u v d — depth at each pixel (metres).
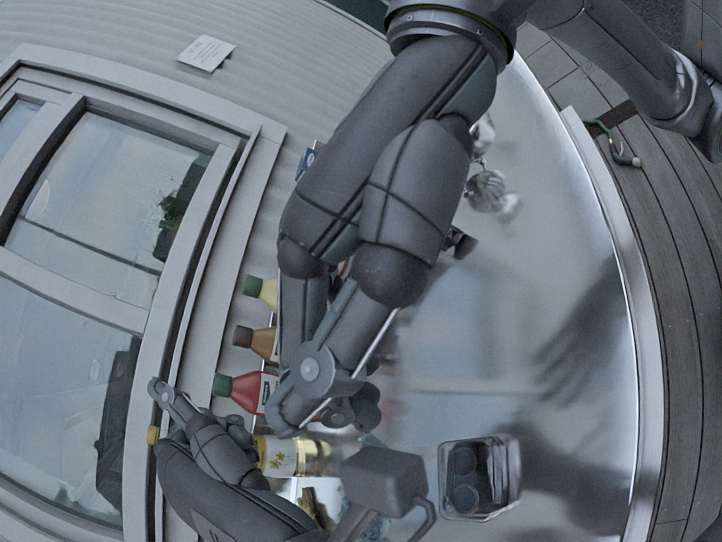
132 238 3.709
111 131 0.692
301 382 0.094
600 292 0.180
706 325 0.427
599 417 0.147
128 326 0.465
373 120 0.093
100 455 2.100
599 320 0.175
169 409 0.173
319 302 0.111
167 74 0.660
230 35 0.855
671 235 0.609
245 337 0.461
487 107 0.103
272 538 0.101
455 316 0.312
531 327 0.228
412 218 0.088
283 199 0.751
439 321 0.330
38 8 0.331
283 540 0.101
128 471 0.359
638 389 0.129
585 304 0.190
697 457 0.291
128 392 3.607
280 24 1.015
